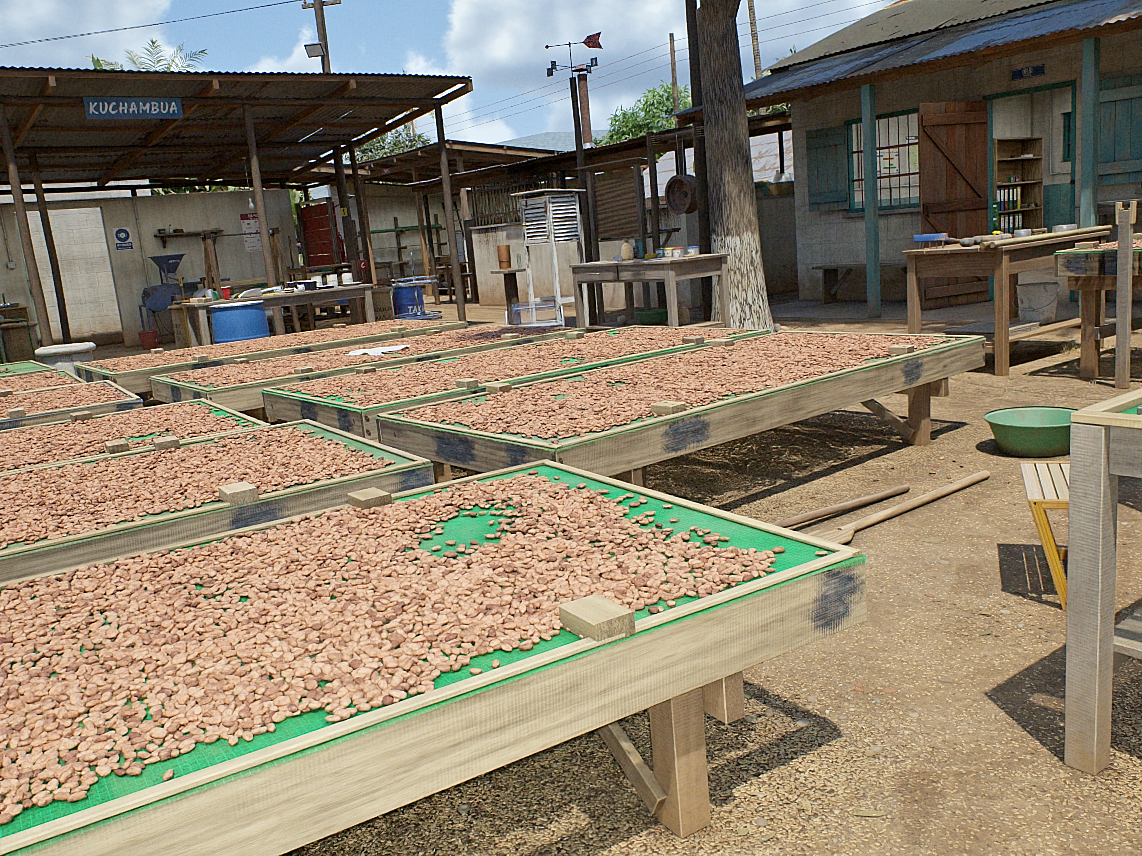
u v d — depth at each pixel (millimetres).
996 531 3246
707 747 2080
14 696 1532
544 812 1895
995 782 1863
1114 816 1731
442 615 1693
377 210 25497
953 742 2013
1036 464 2903
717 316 8910
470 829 1867
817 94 9702
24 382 6314
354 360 5931
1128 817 1724
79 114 10692
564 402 3813
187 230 15067
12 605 1967
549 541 2087
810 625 1795
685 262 8163
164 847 1224
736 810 1850
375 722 1360
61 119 10787
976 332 6268
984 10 9975
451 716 1419
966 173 9811
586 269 8924
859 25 12409
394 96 11893
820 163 11448
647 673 1604
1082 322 5654
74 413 4565
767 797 1882
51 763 1321
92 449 3723
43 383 6077
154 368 6184
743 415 3569
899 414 5174
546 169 14743
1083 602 1805
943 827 1744
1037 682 2226
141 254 14714
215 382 5544
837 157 11306
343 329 7799
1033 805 1783
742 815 1833
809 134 11455
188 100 9899
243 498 2713
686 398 3637
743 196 8657
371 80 10765
